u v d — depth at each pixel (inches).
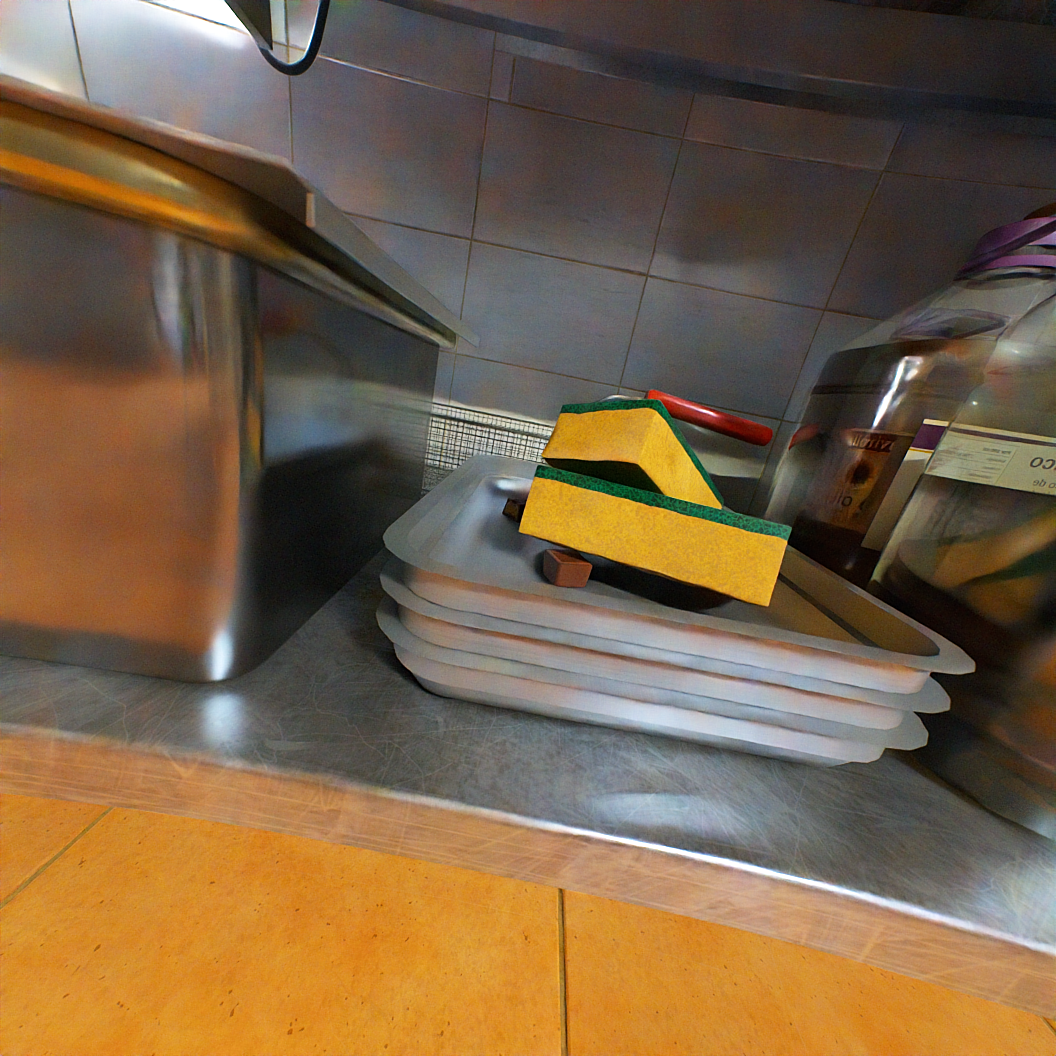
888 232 26.82
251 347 6.15
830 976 12.45
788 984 12.03
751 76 22.11
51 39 26.77
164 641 7.10
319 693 7.89
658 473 10.90
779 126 25.57
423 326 11.87
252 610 7.49
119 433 6.02
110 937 10.44
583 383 30.56
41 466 6.23
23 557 6.71
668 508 9.70
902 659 6.75
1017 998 6.64
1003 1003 6.69
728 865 6.36
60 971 9.90
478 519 14.26
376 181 27.54
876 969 12.91
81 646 7.19
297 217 5.76
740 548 9.20
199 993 9.81
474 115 26.21
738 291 28.16
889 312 28.08
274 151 27.44
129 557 6.63
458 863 6.66
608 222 27.42
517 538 13.51
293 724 7.13
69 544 6.61
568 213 27.40
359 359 9.61
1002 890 6.98
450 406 26.86
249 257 5.81
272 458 7.10
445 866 12.90
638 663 7.23
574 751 7.75
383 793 6.36
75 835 12.19
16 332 5.68
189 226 4.97
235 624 7.32
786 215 26.80
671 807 7.01
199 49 26.29
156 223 5.13
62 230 5.29
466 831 6.44
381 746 7.06
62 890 11.10
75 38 26.71
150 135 4.38
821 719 7.43
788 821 7.22
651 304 28.71
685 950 12.16
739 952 12.42
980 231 26.64
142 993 9.73
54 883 11.20
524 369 30.50
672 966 11.77
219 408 6.09
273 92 26.58
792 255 27.40
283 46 25.94
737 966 12.11
